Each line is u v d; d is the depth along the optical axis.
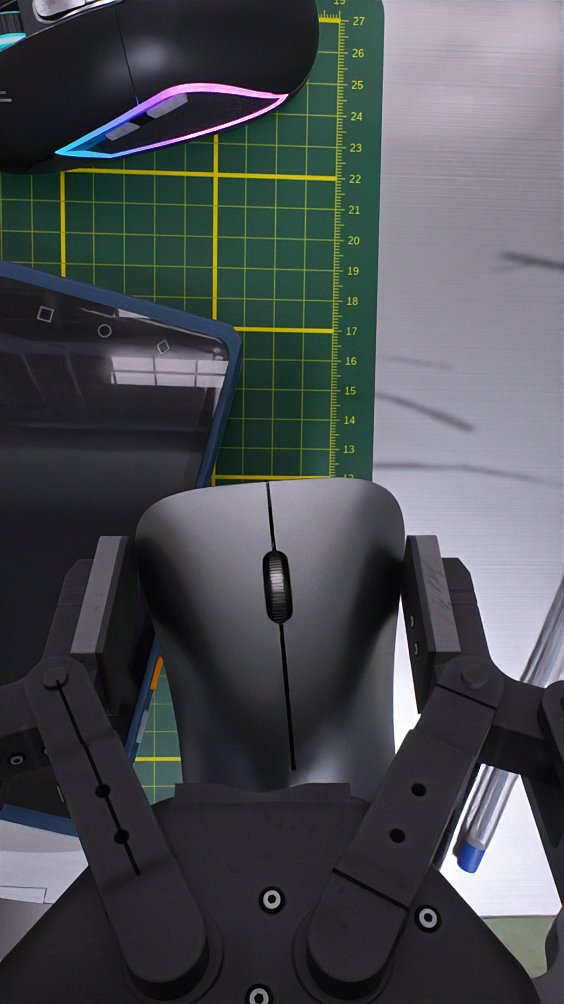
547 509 0.286
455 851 0.296
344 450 0.277
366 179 0.269
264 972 0.119
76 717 0.151
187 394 0.243
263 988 0.117
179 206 0.267
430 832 0.129
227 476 0.276
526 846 0.298
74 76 0.228
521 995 0.117
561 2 0.269
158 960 0.112
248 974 0.119
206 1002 0.116
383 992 0.117
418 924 0.124
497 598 0.288
